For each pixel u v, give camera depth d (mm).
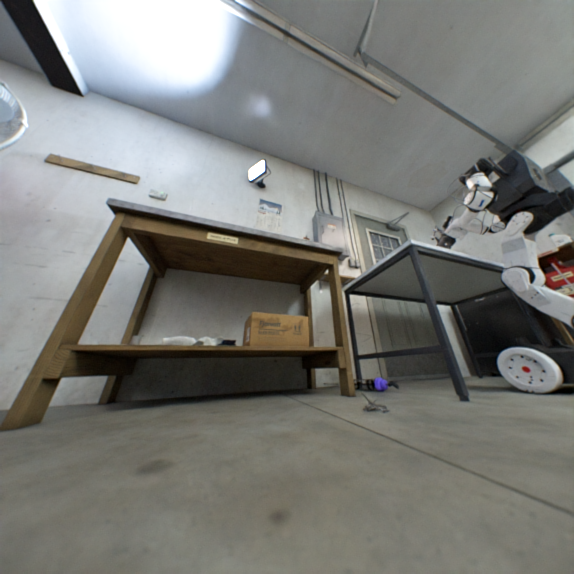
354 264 2088
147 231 910
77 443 415
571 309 920
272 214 2024
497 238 2472
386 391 1085
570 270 1637
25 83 1634
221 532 174
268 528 176
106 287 1232
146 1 1413
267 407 740
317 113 2067
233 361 1315
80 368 700
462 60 1738
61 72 1636
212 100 1941
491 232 1412
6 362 953
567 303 933
